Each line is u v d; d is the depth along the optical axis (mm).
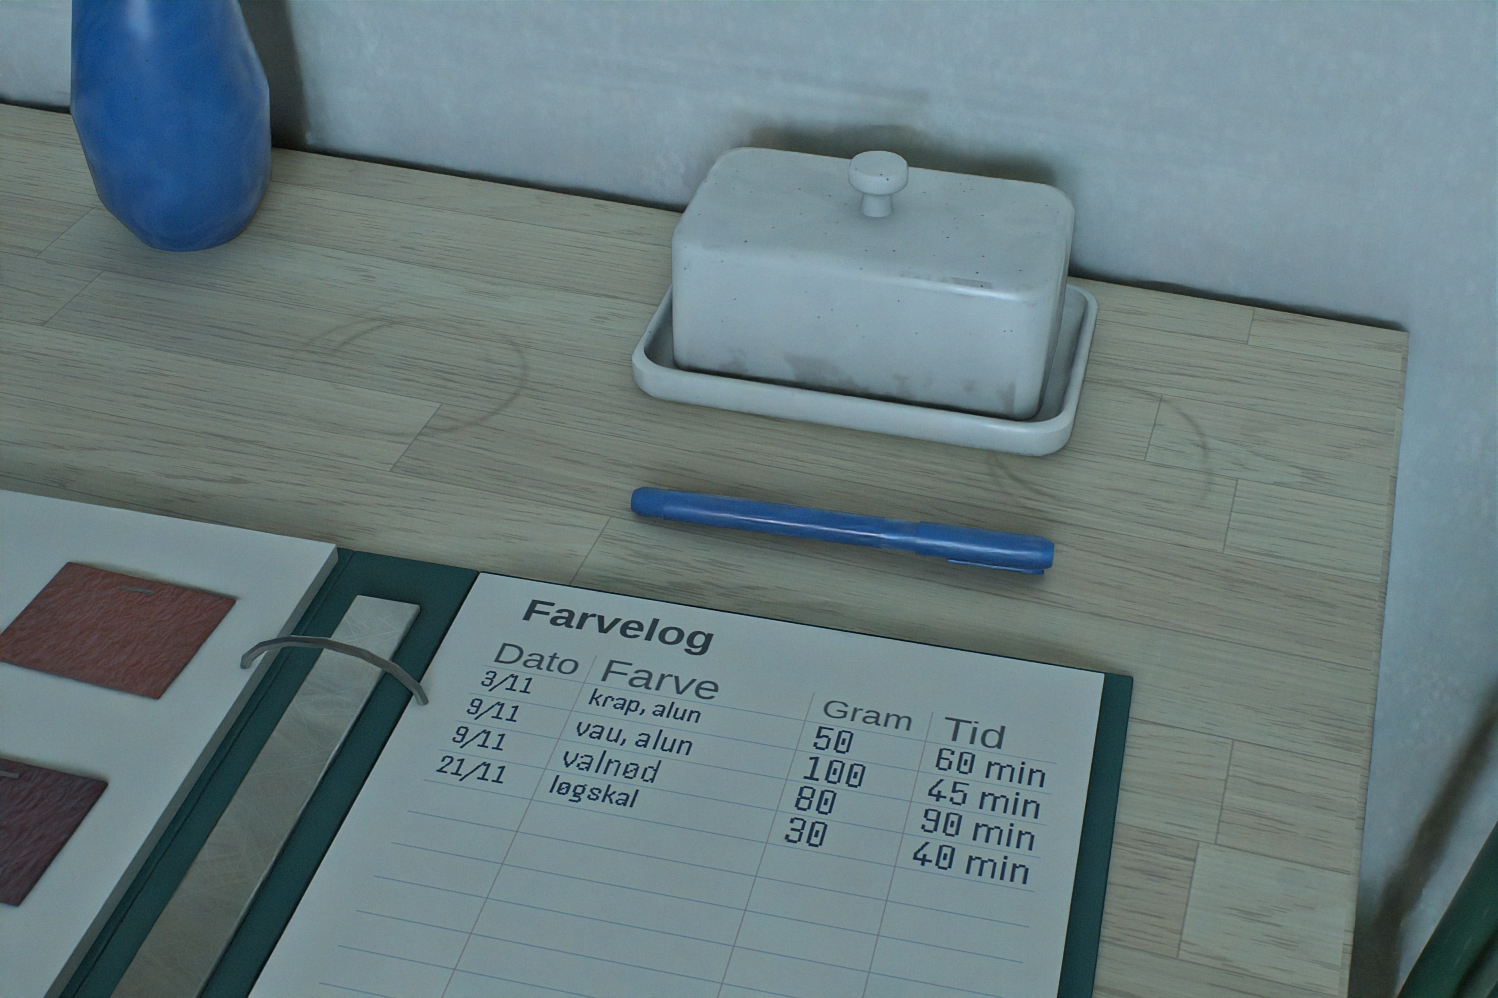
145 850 555
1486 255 775
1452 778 929
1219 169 788
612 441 723
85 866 545
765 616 646
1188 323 790
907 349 714
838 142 834
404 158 906
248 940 534
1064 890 544
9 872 541
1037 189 744
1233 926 544
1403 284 793
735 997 514
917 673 614
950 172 756
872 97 817
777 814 566
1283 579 663
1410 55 739
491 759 583
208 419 732
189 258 825
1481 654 884
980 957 525
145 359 764
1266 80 761
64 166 889
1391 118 755
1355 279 798
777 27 811
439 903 539
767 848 556
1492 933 798
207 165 795
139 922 539
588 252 831
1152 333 784
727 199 736
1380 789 946
